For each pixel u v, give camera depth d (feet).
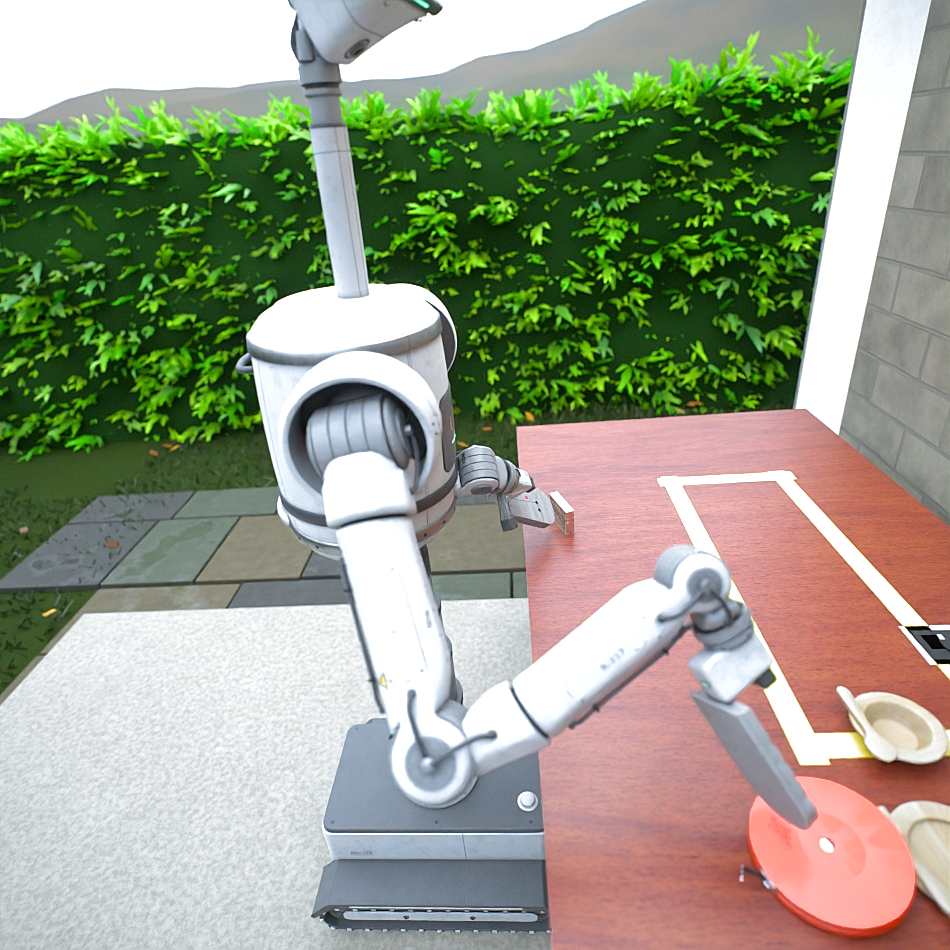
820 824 2.364
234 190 13.629
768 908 2.215
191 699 6.847
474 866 4.548
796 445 5.393
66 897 5.032
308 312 2.869
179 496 12.211
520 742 2.212
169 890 5.010
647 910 2.244
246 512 11.379
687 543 4.240
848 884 2.180
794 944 2.111
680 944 2.140
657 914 2.229
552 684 2.234
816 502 4.555
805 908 2.144
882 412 5.788
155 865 5.205
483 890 4.394
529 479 3.924
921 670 3.099
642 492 4.907
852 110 6.012
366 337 2.802
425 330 2.985
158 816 5.608
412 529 2.521
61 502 12.624
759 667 2.279
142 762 6.152
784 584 3.772
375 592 2.345
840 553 3.993
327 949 4.529
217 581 9.573
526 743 2.219
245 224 13.676
